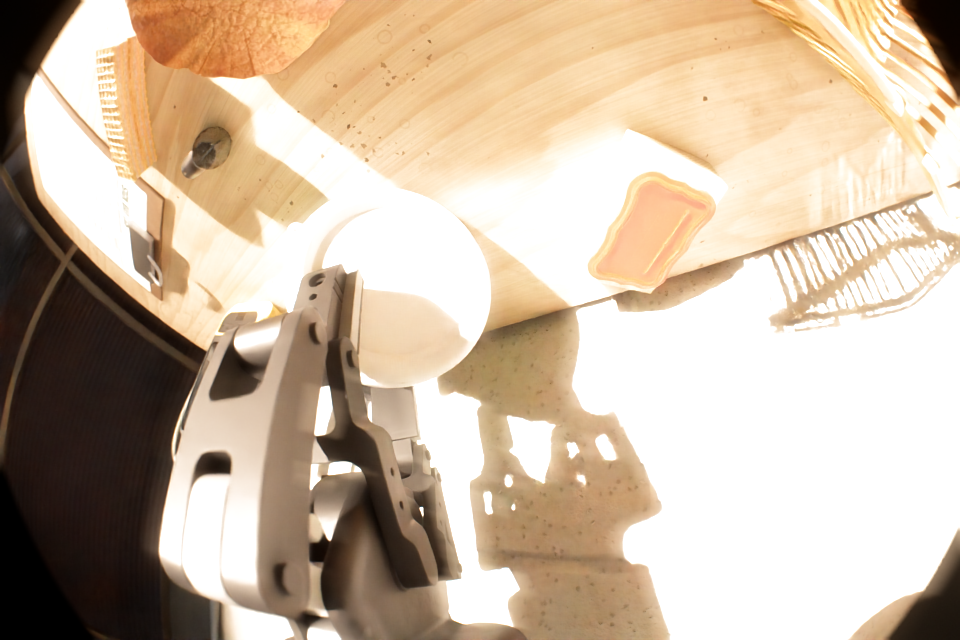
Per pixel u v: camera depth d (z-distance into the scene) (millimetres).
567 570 125
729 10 55
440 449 215
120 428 710
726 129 97
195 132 104
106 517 432
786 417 103
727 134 98
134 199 128
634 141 102
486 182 139
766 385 118
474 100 107
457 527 173
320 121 113
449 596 145
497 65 95
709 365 143
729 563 84
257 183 139
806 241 131
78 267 595
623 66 88
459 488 189
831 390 91
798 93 68
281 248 182
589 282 188
